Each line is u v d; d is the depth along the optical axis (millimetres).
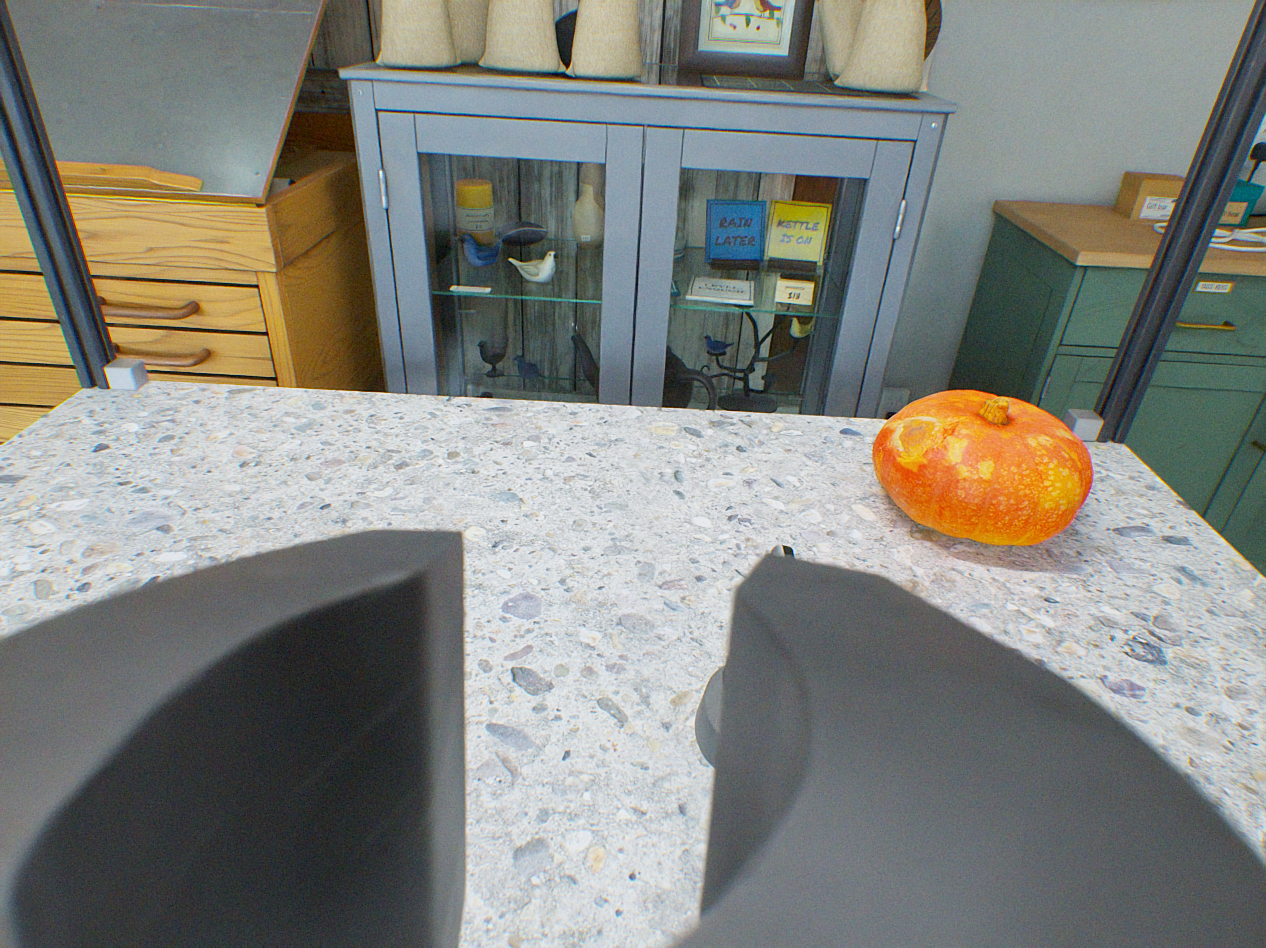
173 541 644
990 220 1915
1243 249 1540
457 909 110
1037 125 1803
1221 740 518
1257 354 1600
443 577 87
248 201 992
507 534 675
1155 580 664
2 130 729
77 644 53
